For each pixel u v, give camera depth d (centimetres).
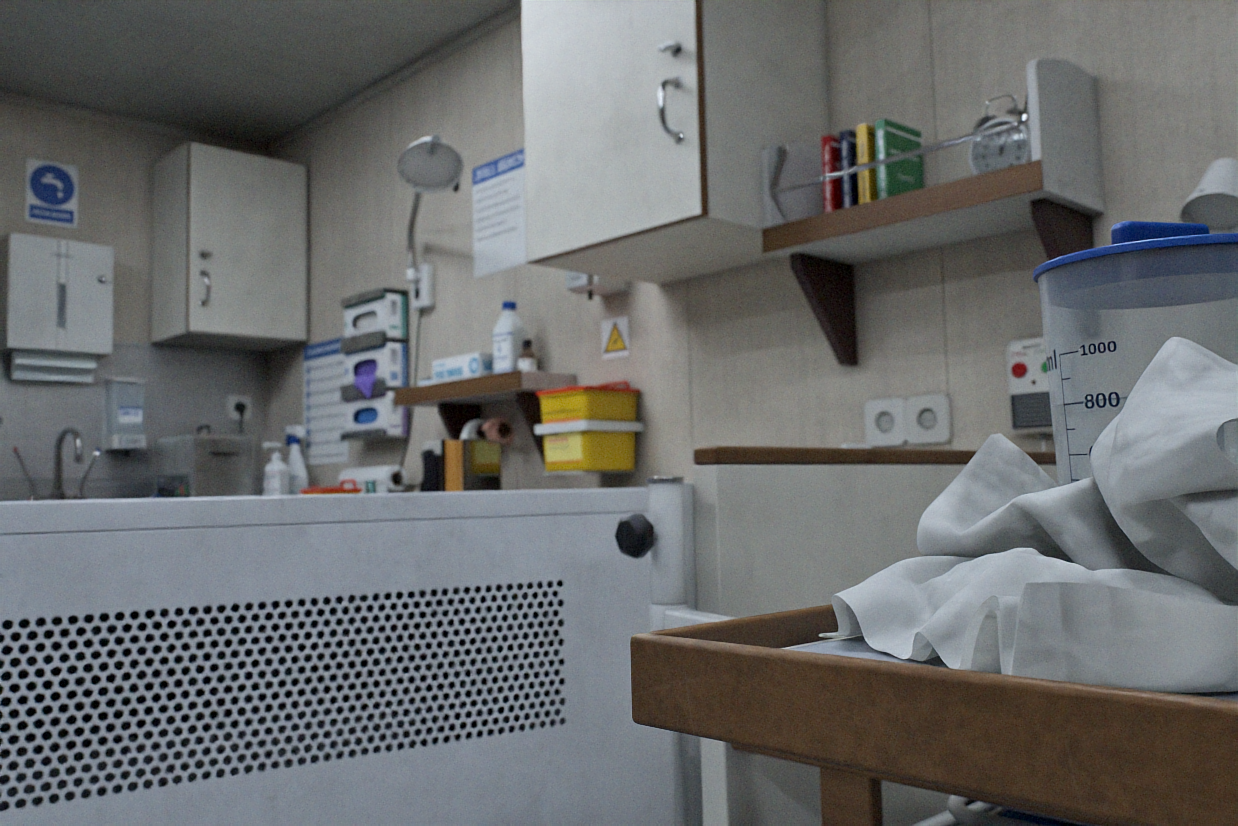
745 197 183.1
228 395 365.5
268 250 345.7
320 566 101.1
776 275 210.2
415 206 278.8
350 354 317.5
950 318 182.2
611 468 229.8
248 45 297.6
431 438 297.9
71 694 143.5
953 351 181.6
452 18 283.9
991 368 176.4
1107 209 163.5
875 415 191.1
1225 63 152.0
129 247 346.8
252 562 97.9
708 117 178.0
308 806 98.8
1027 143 155.8
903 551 116.5
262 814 96.6
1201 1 154.7
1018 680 29.2
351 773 101.1
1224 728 25.3
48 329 316.6
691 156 177.3
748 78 186.2
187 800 93.4
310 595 100.4
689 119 177.9
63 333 319.4
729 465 97.9
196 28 286.2
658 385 233.2
